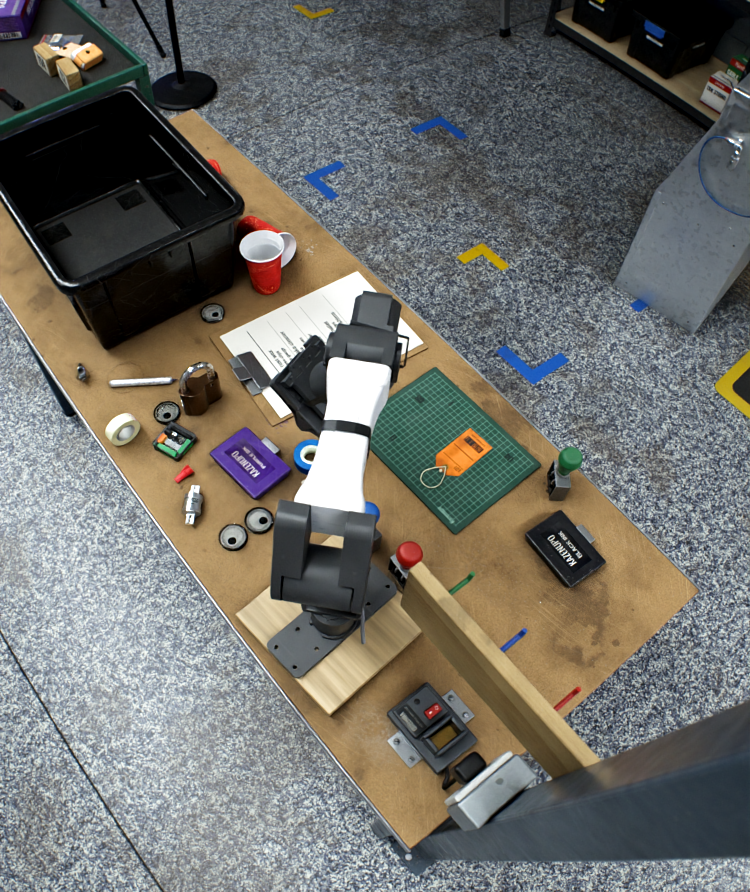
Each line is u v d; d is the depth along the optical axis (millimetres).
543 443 1294
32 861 1560
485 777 822
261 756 1717
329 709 1040
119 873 1563
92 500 2020
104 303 1232
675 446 2206
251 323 1384
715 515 2097
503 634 1123
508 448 1281
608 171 2822
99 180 1506
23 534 1957
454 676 1088
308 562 732
